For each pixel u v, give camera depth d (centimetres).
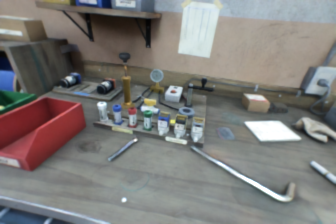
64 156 42.3
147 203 33.5
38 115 49.9
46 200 32.7
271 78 76.6
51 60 79.0
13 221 45.6
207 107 71.0
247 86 77.2
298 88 74.9
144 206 32.9
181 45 77.5
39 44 72.3
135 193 35.2
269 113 70.4
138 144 48.2
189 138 49.5
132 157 43.8
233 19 68.7
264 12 65.6
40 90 76.0
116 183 36.9
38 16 84.8
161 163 42.8
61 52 83.5
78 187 35.4
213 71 80.4
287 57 71.3
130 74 86.6
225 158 45.9
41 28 76.7
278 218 32.9
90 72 90.8
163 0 70.4
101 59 89.1
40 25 76.1
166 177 39.2
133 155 44.4
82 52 89.4
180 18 72.4
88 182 36.6
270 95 77.4
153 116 59.0
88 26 81.7
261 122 61.9
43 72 76.0
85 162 41.2
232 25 69.7
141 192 35.5
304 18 64.1
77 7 59.1
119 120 52.8
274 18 65.8
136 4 55.8
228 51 74.8
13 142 44.7
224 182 39.1
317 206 35.8
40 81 75.3
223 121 62.3
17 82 71.0
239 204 34.7
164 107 65.1
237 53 74.5
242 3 65.6
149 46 80.4
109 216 30.9
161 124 48.9
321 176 43.0
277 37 68.6
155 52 81.6
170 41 77.8
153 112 58.2
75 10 59.7
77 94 70.1
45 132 39.3
